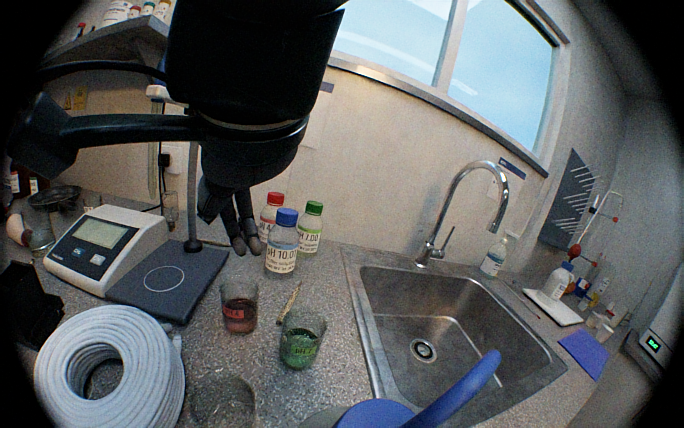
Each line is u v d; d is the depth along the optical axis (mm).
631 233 625
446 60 502
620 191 720
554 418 151
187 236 401
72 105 284
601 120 582
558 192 719
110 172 446
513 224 762
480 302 566
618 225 739
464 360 467
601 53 383
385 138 559
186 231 418
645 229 507
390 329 543
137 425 65
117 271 197
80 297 147
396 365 426
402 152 582
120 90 347
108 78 311
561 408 165
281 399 173
